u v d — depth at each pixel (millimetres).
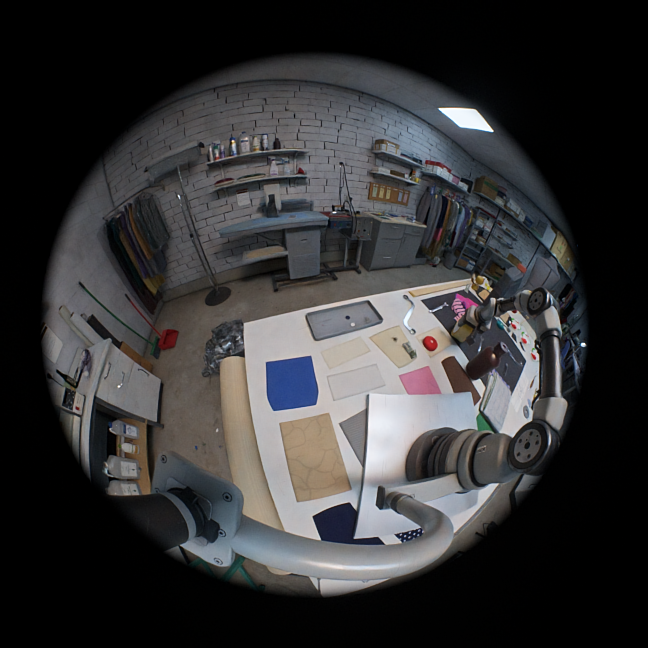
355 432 332
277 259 2299
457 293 709
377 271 2467
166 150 592
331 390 407
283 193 1596
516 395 298
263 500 243
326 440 323
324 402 386
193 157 842
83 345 462
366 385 413
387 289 2153
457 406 327
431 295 681
